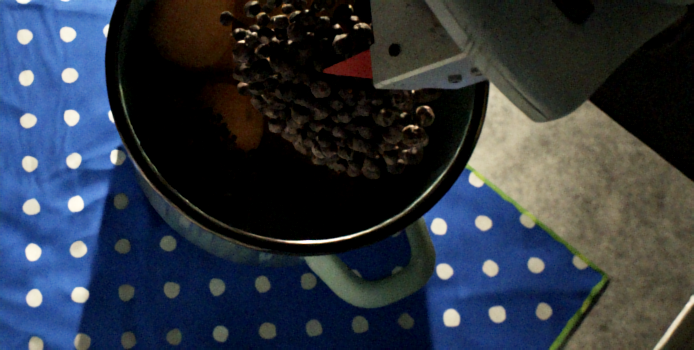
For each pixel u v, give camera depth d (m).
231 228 0.747
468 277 0.930
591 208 0.947
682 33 0.395
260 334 0.917
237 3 0.870
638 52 1.674
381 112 0.580
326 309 0.923
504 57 0.364
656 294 0.927
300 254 0.743
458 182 0.953
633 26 0.373
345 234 0.937
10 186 0.953
